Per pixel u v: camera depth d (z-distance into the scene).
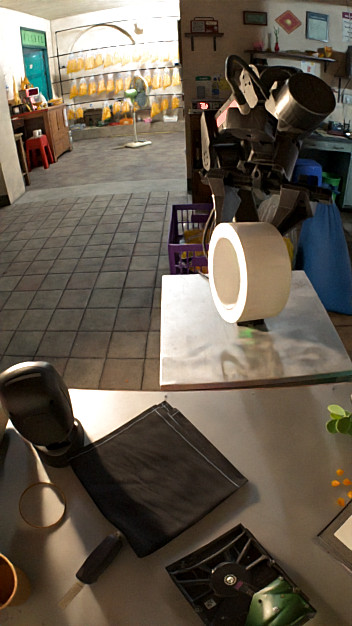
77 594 0.260
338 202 3.047
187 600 0.246
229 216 0.406
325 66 2.568
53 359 1.649
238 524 0.319
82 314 1.929
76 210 3.233
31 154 5.000
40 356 1.666
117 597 0.262
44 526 0.326
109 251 2.509
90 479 0.378
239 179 0.401
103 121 6.969
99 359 1.646
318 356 0.584
